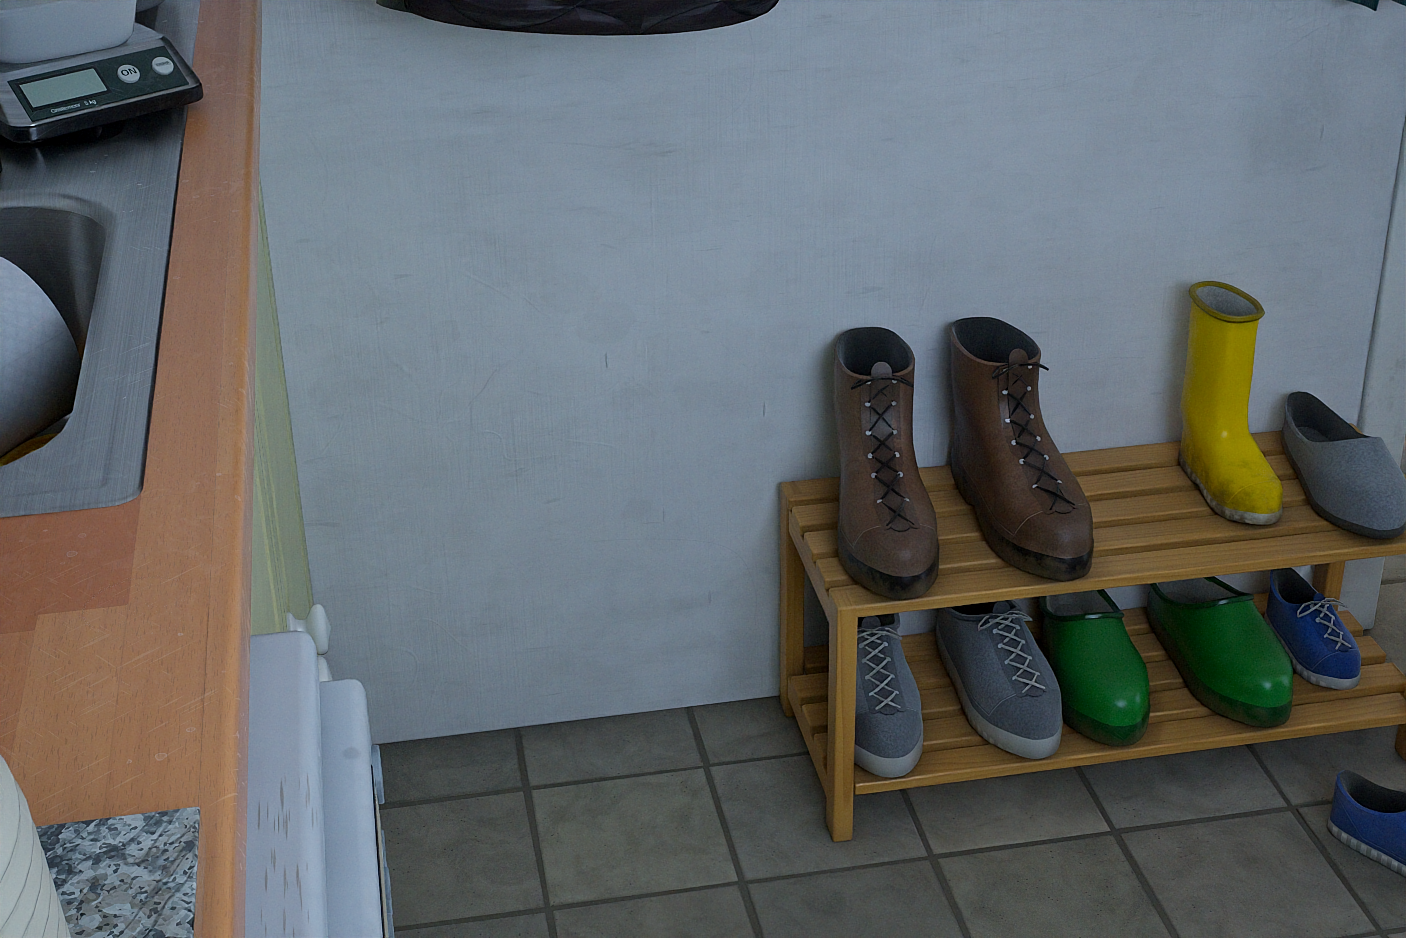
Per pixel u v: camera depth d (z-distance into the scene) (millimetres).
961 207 2181
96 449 1065
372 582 2260
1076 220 2214
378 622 2285
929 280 2214
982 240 2204
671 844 2196
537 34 2006
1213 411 2210
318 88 1991
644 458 2251
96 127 1523
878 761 2145
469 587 2286
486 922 2090
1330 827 2191
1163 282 2270
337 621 2275
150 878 733
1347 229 2283
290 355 2116
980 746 2217
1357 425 2411
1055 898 2111
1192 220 2241
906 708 2159
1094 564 2118
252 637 1021
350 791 962
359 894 897
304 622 1665
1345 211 2272
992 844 2189
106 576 955
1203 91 2170
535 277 2126
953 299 2231
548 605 2317
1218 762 2310
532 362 2171
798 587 2313
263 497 1514
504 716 2377
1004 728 2187
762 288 2181
